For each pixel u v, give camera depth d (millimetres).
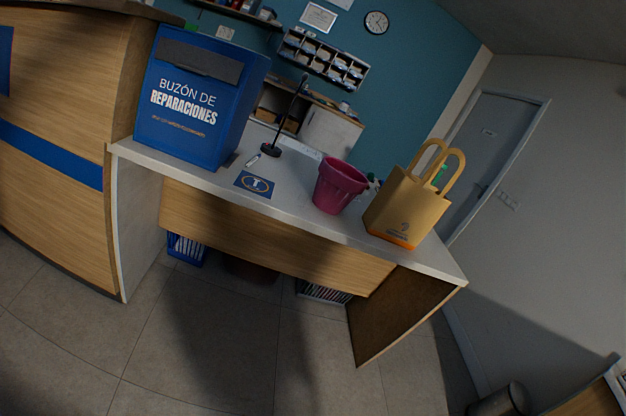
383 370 1151
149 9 317
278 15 1992
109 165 489
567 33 940
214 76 437
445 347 1507
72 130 402
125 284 762
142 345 720
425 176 588
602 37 668
